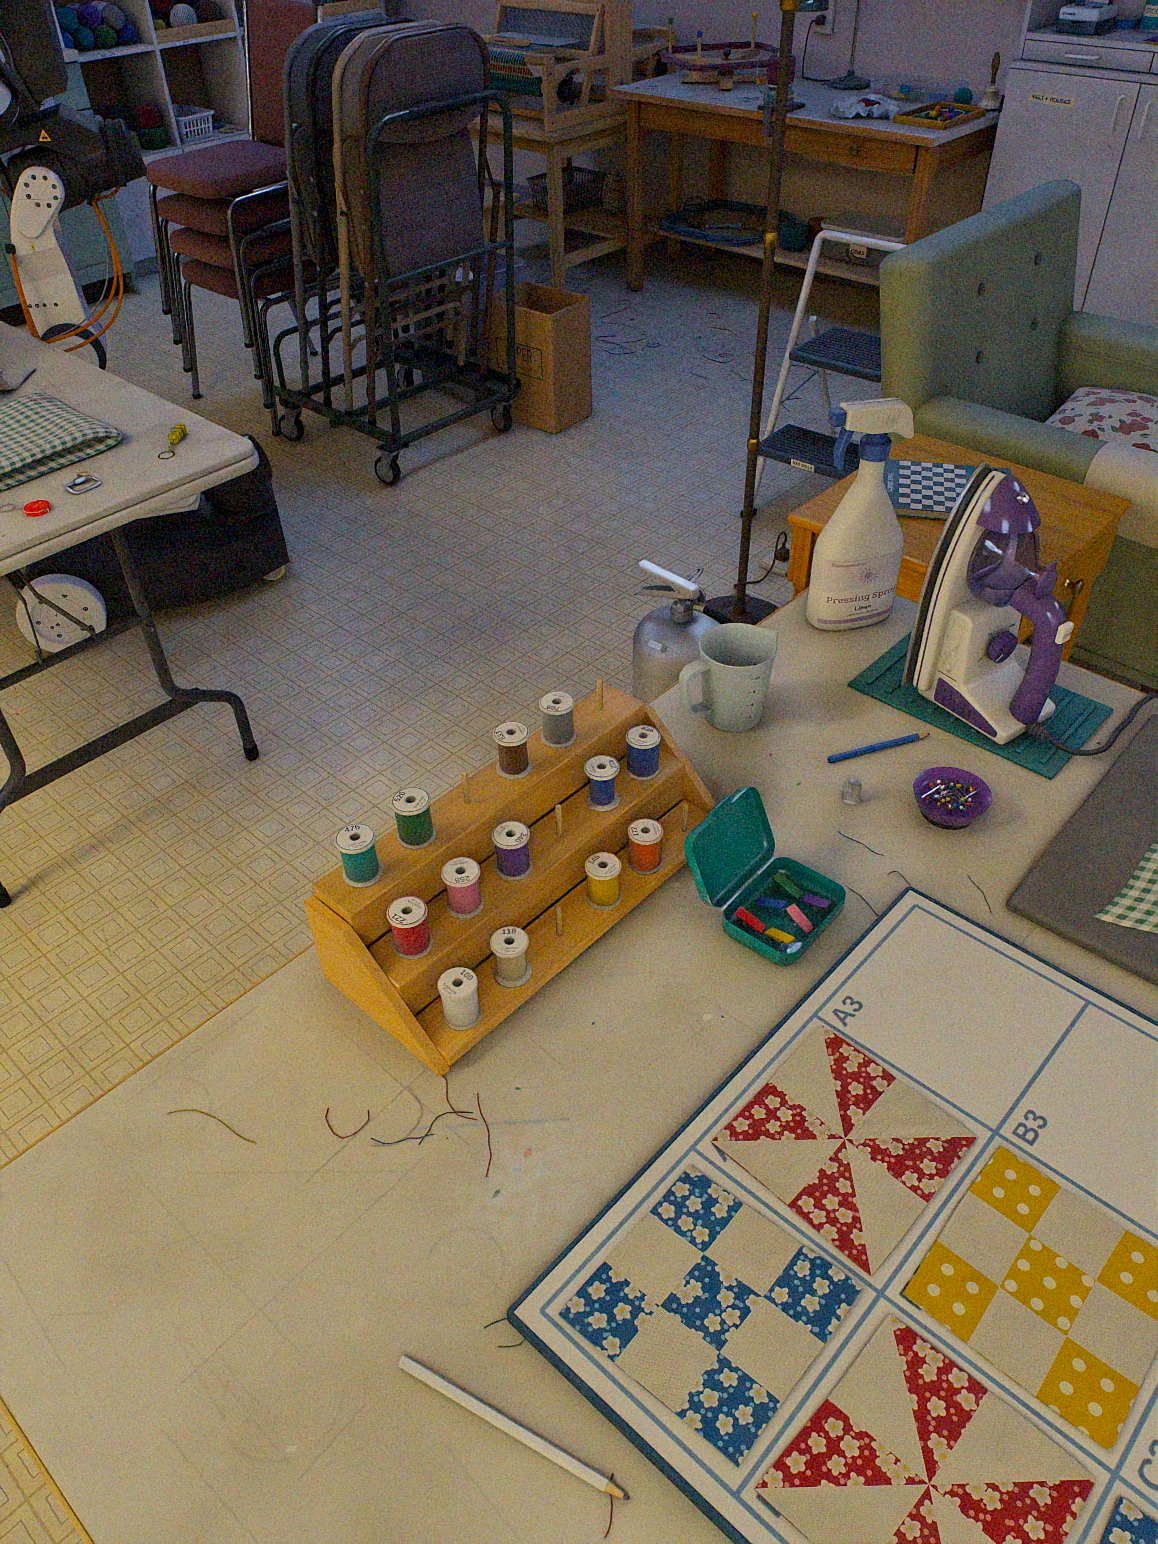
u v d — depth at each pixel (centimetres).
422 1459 67.3
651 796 103.5
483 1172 81.3
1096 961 94.4
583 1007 92.2
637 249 449.4
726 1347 70.4
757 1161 79.9
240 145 343.7
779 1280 73.5
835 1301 72.3
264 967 198.2
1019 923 97.7
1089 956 94.8
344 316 310.5
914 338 222.6
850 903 100.0
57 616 267.8
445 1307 74.1
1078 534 190.9
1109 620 222.9
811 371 393.9
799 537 200.9
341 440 360.9
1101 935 94.8
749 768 114.1
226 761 241.2
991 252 231.3
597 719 103.5
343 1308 74.2
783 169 456.1
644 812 104.0
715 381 389.2
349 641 274.4
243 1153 82.9
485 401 344.6
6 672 268.3
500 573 296.5
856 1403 67.7
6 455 186.9
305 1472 66.9
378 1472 66.8
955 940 95.0
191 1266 76.6
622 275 477.5
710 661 112.9
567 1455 66.7
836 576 126.8
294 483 338.9
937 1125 81.6
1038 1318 71.2
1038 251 245.9
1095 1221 75.9
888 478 203.9
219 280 345.1
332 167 296.0
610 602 284.6
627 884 100.3
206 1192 80.7
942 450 216.1
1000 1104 83.1
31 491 179.0
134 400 205.6
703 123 401.5
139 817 228.5
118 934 204.8
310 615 283.6
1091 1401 67.4
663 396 380.6
